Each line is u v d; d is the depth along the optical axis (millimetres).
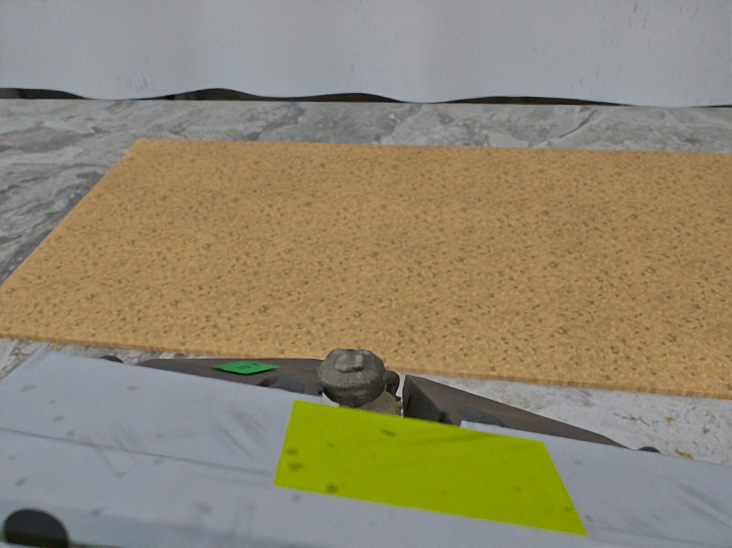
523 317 324
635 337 308
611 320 319
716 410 276
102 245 401
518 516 51
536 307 330
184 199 440
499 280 349
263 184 450
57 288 368
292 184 447
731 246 361
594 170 437
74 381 78
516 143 484
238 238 398
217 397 81
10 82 648
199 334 329
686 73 499
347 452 56
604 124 501
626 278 344
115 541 57
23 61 625
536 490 55
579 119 511
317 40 549
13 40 610
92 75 593
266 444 73
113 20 556
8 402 71
